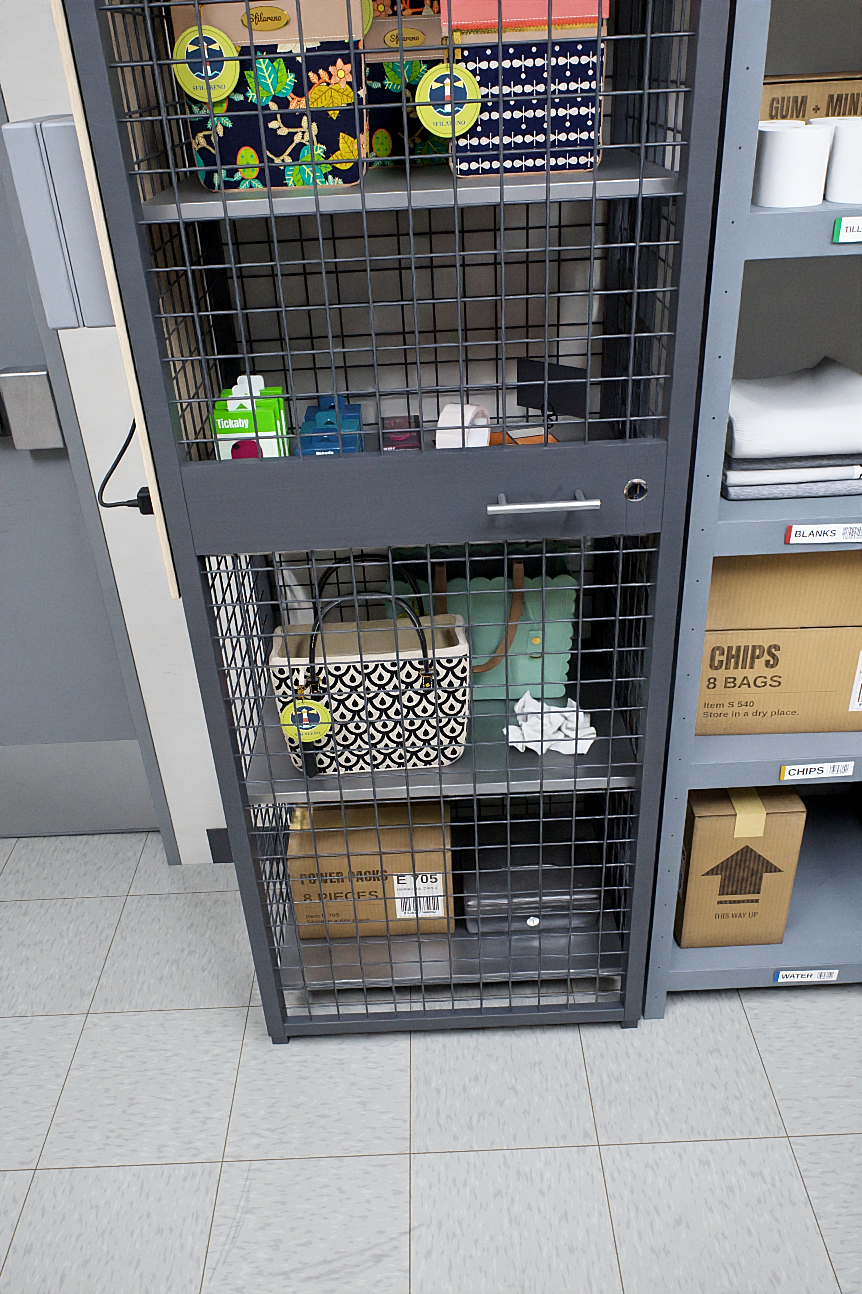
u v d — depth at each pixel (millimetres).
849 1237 1469
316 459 1222
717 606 1457
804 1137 1605
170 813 2148
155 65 1011
